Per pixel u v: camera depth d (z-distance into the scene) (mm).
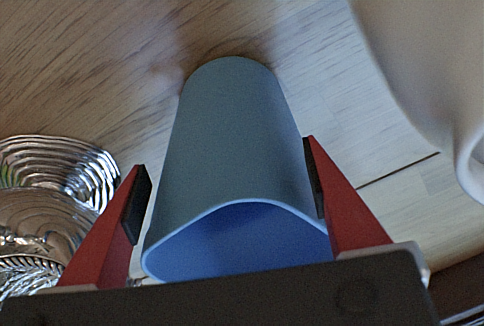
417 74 73
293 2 172
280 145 147
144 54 185
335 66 201
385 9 71
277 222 185
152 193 265
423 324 56
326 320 60
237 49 189
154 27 175
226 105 155
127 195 131
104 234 116
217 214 193
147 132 224
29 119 205
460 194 300
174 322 64
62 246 176
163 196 146
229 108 153
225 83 167
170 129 224
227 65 179
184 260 166
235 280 69
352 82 210
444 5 58
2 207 175
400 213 311
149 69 192
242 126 144
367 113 228
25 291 241
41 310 70
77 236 185
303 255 168
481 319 377
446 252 374
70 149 220
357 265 67
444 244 361
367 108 225
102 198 253
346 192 113
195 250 173
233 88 164
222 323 63
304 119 228
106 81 194
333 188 115
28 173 223
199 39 183
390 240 95
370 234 98
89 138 222
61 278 103
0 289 230
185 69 195
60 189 231
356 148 250
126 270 120
